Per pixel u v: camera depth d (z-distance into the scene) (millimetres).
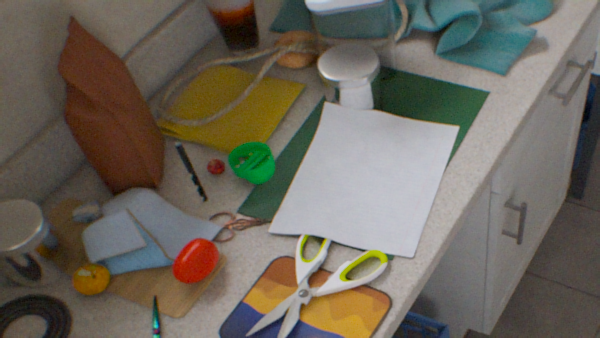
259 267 1035
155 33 1204
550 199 1931
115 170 1073
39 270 1004
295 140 1172
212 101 1219
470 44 1277
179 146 997
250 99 1218
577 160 2251
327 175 1125
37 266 996
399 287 1005
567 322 1986
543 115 1420
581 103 1739
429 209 1078
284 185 1119
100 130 1003
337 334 966
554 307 2014
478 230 1483
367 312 983
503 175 1319
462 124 1174
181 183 1133
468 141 1154
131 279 1031
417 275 1015
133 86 1053
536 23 1310
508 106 1194
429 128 1172
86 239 1024
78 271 1005
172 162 1159
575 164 2265
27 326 998
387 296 995
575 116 1748
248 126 1181
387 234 1055
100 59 1006
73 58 950
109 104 984
